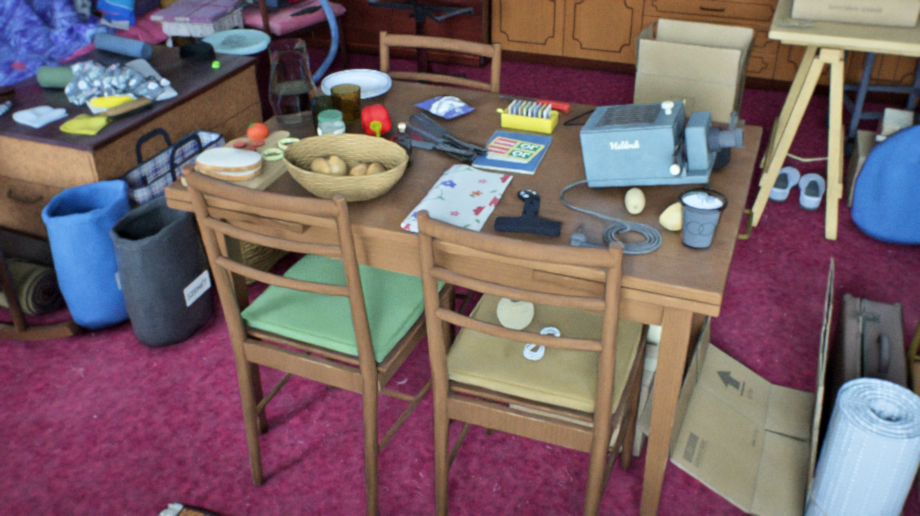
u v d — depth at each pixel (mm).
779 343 2583
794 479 2064
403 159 1806
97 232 2519
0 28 3724
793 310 2730
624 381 1720
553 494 2080
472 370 1747
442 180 1825
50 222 2455
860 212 3108
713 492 2079
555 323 1879
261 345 1906
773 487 2036
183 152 3113
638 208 1700
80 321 2631
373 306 1944
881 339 1971
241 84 3445
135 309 2494
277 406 2369
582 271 1550
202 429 2294
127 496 2093
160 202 2595
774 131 3403
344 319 1899
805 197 3286
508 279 1703
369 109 2050
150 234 2632
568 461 2174
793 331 2634
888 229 3038
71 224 2465
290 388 2434
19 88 3209
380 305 1948
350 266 1615
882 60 3870
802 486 2045
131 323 2587
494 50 2293
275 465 2176
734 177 1856
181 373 2499
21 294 2668
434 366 1690
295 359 1874
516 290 1473
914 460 1569
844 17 2831
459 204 1753
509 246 1405
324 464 2177
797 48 4221
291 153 1842
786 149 3007
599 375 1547
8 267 2731
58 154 2817
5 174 2972
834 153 2951
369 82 2356
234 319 1877
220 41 3797
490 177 1862
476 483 2114
